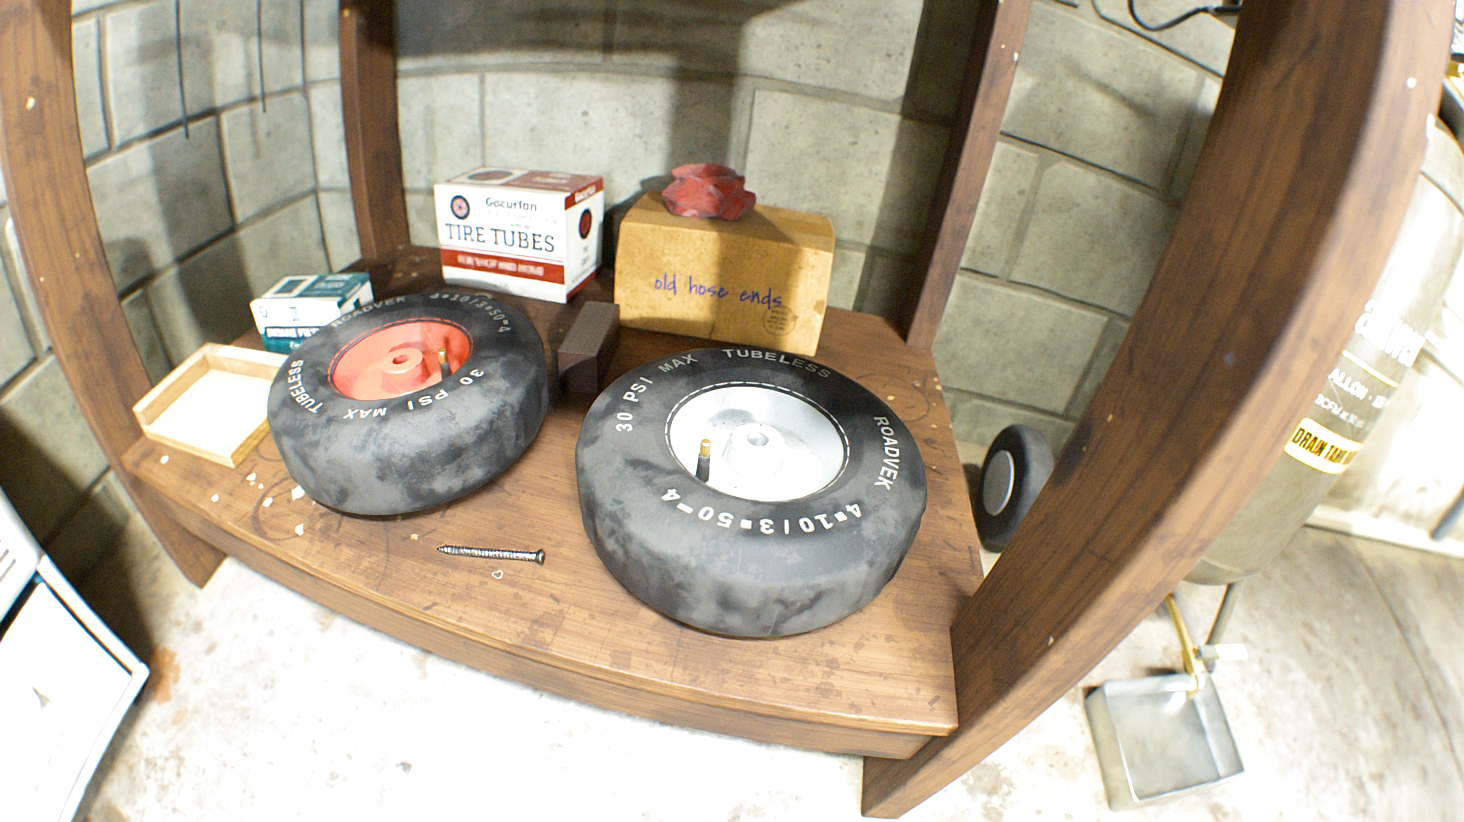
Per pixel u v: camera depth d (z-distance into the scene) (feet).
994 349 2.663
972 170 1.825
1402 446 2.335
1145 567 0.614
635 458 1.108
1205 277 0.536
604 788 1.384
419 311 1.489
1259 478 0.503
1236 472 0.504
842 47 1.942
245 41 1.583
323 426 1.027
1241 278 0.468
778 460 1.265
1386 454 2.403
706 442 1.186
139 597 1.311
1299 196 0.365
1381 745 1.356
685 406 1.345
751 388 1.442
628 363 1.882
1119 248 2.229
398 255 2.420
